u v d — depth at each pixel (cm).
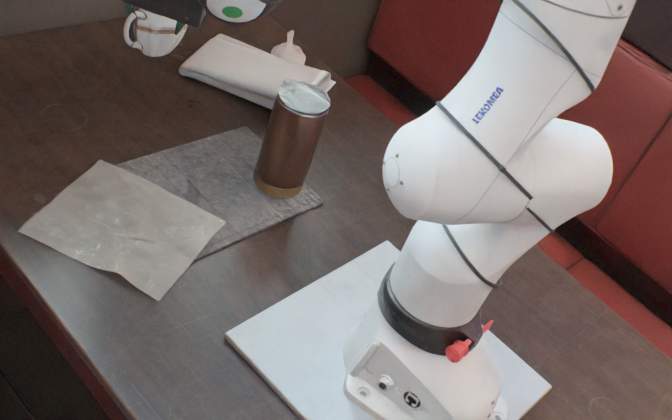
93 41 136.4
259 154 119.4
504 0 74.5
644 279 176.2
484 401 95.4
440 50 187.9
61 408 166.0
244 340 99.1
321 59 197.7
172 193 114.9
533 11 70.6
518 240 85.3
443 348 92.3
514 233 84.9
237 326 100.3
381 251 118.5
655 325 171.0
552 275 128.0
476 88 75.6
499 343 112.0
